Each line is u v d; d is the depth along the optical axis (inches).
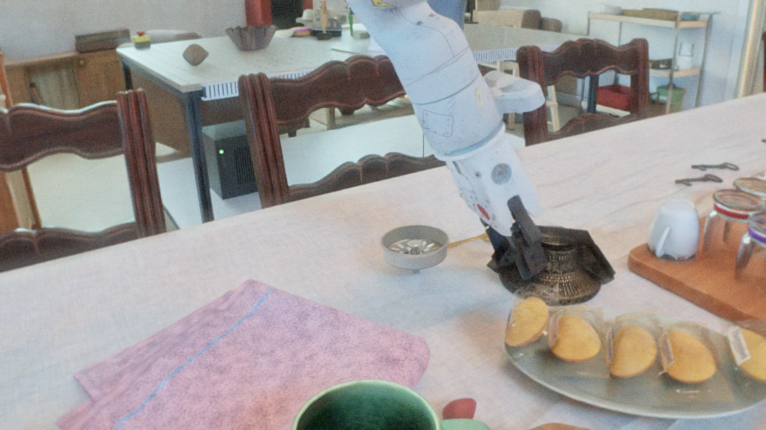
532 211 21.05
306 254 27.04
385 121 133.68
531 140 46.24
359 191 32.61
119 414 15.88
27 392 17.90
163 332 20.64
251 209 85.57
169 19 186.48
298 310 20.28
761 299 20.93
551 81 46.56
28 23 162.51
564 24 180.44
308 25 113.23
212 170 90.51
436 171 35.51
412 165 41.53
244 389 16.64
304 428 12.63
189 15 189.73
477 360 19.69
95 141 29.78
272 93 34.32
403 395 13.32
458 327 21.61
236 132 89.34
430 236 26.23
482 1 199.01
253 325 19.81
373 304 23.26
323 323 19.66
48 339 20.63
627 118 53.11
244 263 26.07
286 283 24.85
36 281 23.49
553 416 16.90
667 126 46.39
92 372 18.62
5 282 23.22
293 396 16.37
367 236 28.74
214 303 21.42
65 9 167.18
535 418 16.87
